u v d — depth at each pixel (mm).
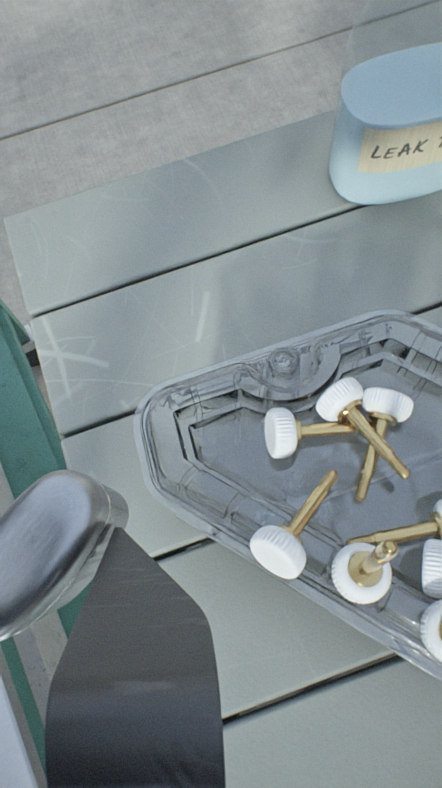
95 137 1262
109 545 124
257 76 1293
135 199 427
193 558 334
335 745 297
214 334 384
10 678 326
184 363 378
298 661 312
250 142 438
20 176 1238
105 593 95
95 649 75
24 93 1322
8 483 771
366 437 271
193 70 1312
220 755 63
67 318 396
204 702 65
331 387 273
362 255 397
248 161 432
